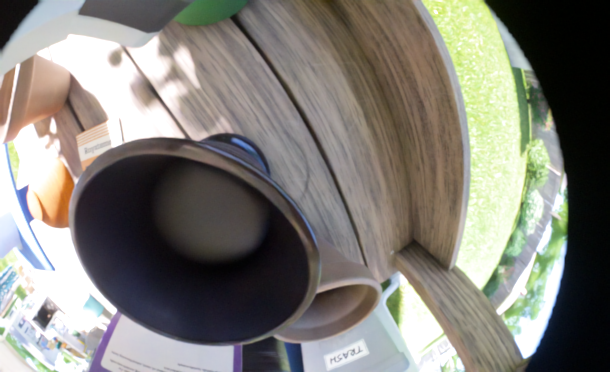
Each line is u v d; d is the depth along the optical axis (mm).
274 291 77
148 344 101
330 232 216
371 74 131
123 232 70
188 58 119
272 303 75
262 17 104
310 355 841
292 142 165
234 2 78
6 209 113
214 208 109
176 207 103
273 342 191
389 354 575
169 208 102
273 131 159
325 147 168
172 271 96
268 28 110
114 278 62
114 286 60
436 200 148
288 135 161
